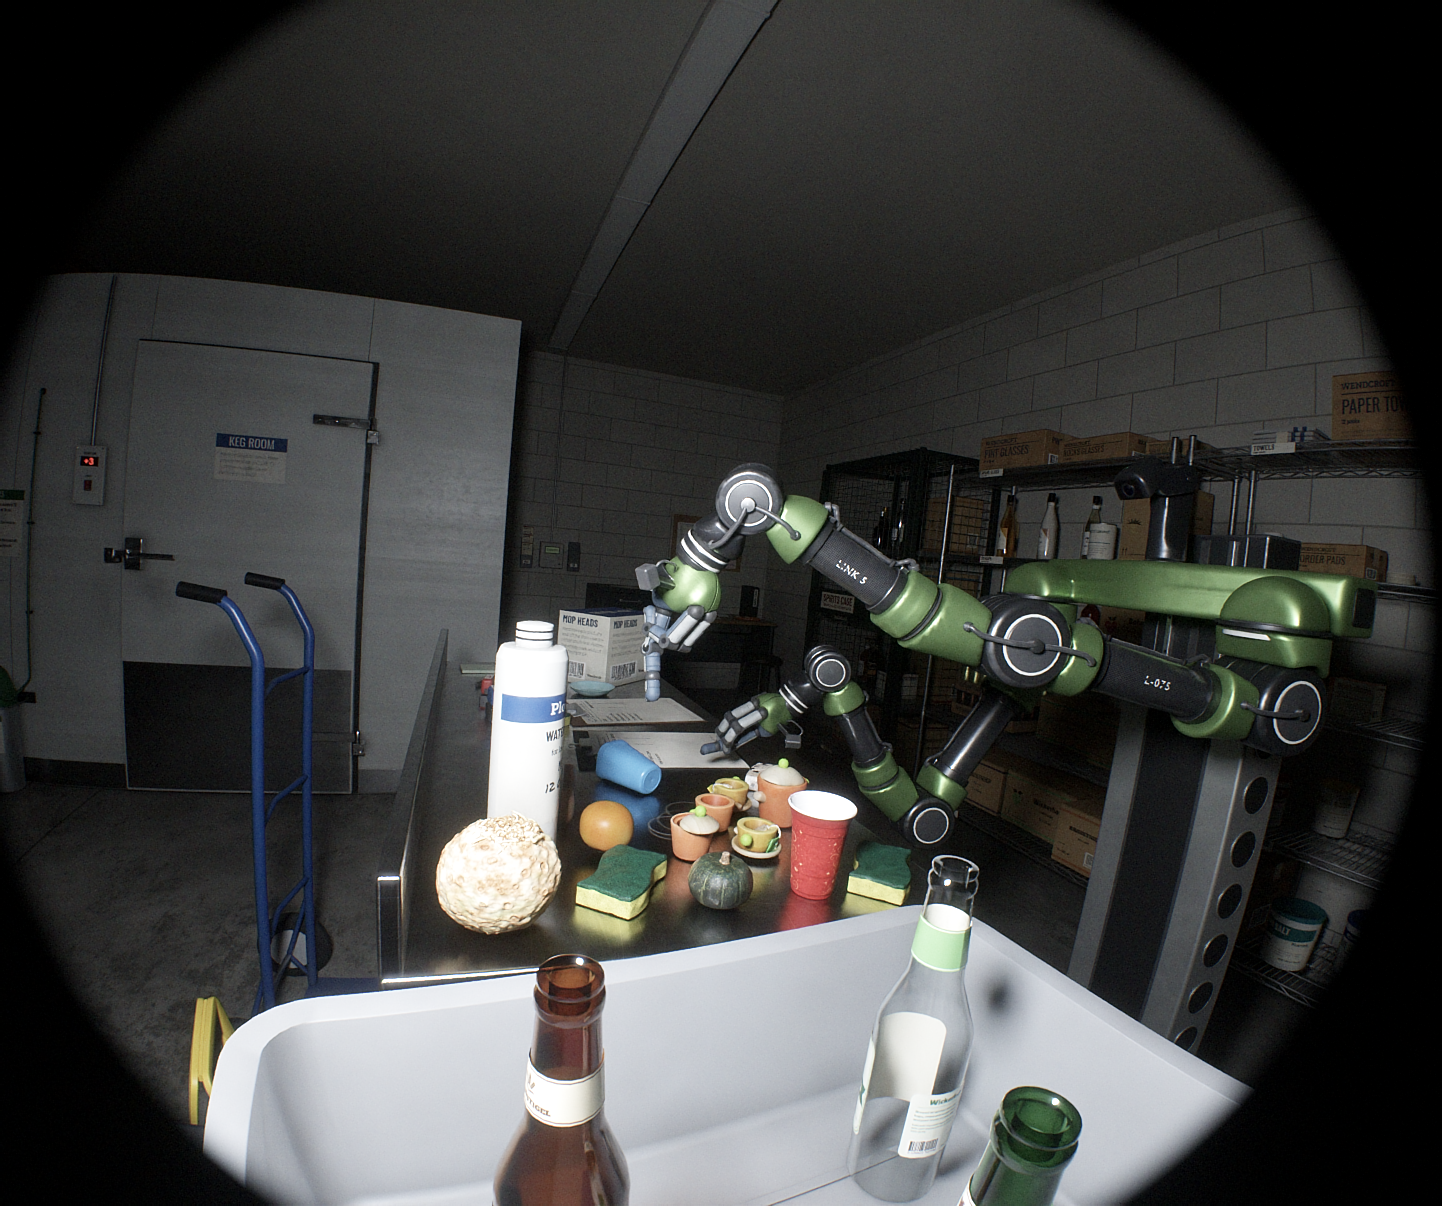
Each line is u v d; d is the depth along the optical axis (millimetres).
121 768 2598
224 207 2868
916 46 1691
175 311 2485
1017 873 2733
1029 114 1909
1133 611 2428
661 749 1233
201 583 2604
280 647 2744
